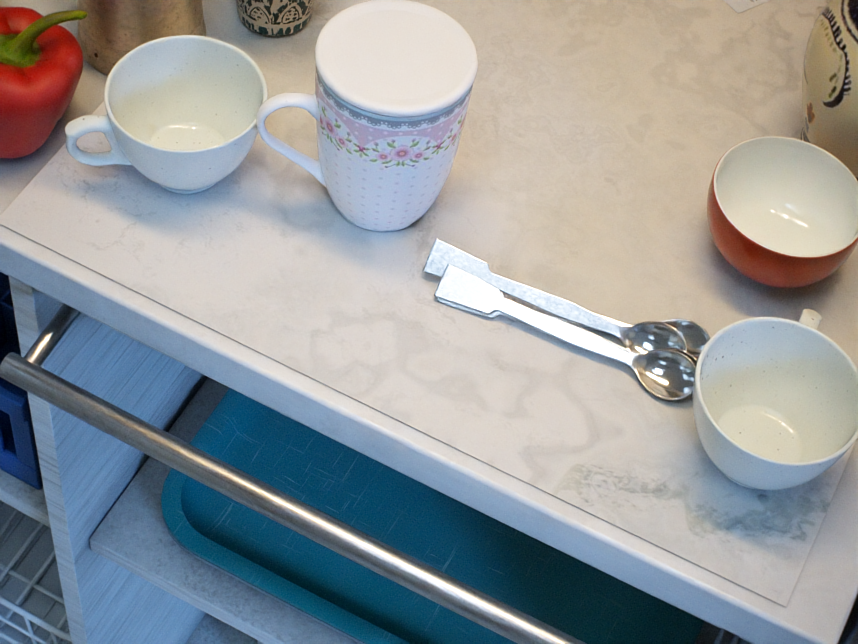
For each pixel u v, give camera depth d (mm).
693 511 857
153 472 1307
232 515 1280
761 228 965
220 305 908
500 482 859
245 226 943
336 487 1303
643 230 969
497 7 1071
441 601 883
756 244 898
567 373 903
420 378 892
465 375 896
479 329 915
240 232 940
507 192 976
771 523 857
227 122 964
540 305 919
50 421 1108
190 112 969
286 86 1011
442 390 889
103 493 1258
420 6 898
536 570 1275
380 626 1224
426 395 886
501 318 921
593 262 951
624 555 845
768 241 960
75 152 921
